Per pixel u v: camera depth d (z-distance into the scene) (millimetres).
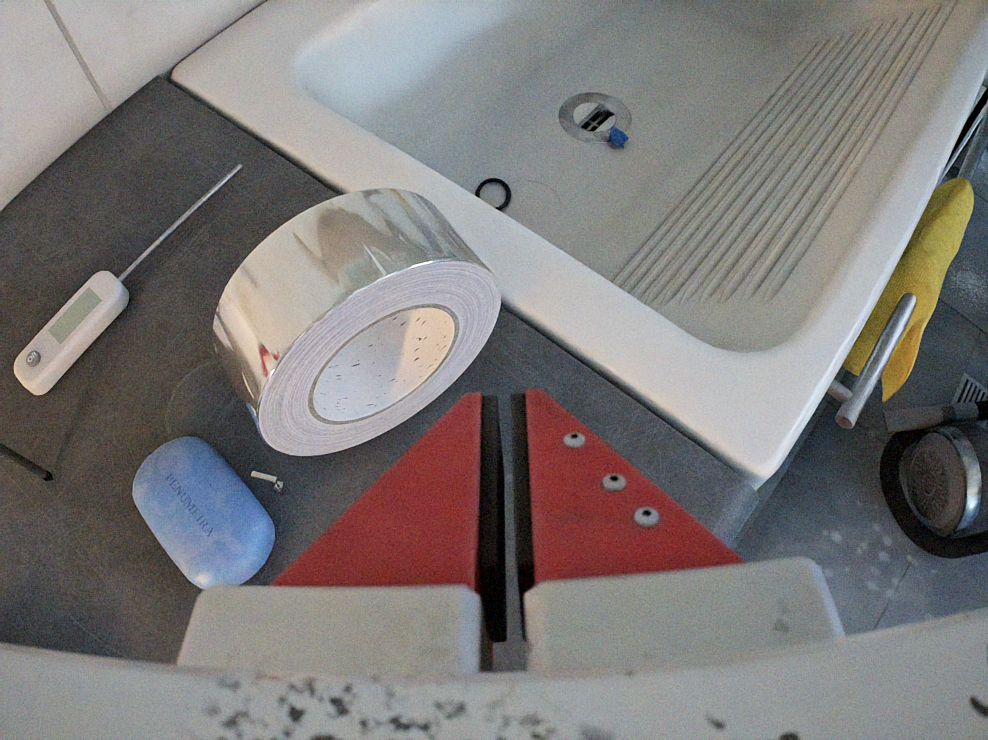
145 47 508
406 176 464
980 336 1362
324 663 54
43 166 494
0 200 475
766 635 53
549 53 829
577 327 408
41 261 452
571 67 868
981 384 1313
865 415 1297
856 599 1142
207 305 426
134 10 476
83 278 442
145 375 406
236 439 385
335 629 57
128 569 353
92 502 370
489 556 73
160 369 407
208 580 322
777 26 892
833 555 1181
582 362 405
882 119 528
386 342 374
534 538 70
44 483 376
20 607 342
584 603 57
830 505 1223
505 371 397
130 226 459
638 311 411
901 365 603
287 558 354
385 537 71
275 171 473
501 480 92
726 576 58
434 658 54
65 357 401
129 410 396
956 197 560
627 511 72
